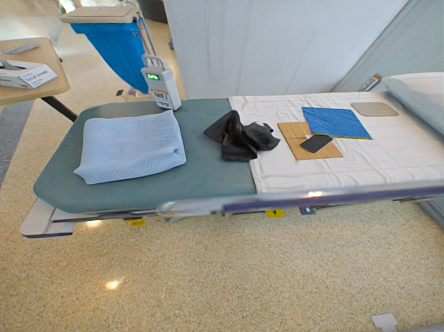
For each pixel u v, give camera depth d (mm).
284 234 1010
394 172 482
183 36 1172
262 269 895
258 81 1605
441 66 980
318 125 605
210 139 559
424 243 995
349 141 564
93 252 928
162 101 607
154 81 523
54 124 1601
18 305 784
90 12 1050
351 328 759
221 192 439
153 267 890
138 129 543
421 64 1067
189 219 1055
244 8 1051
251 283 856
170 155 432
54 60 618
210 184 450
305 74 1575
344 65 1518
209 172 475
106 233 992
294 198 183
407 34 1118
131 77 1464
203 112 654
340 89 1703
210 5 1022
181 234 998
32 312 770
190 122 613
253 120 625
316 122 616
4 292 812
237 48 1286
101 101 1864
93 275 863
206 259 919
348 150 537
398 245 985
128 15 1046
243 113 652
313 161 505
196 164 491
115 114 634
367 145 554
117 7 1163
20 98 471
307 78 1623
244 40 1233
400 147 551
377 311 798
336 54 1408
